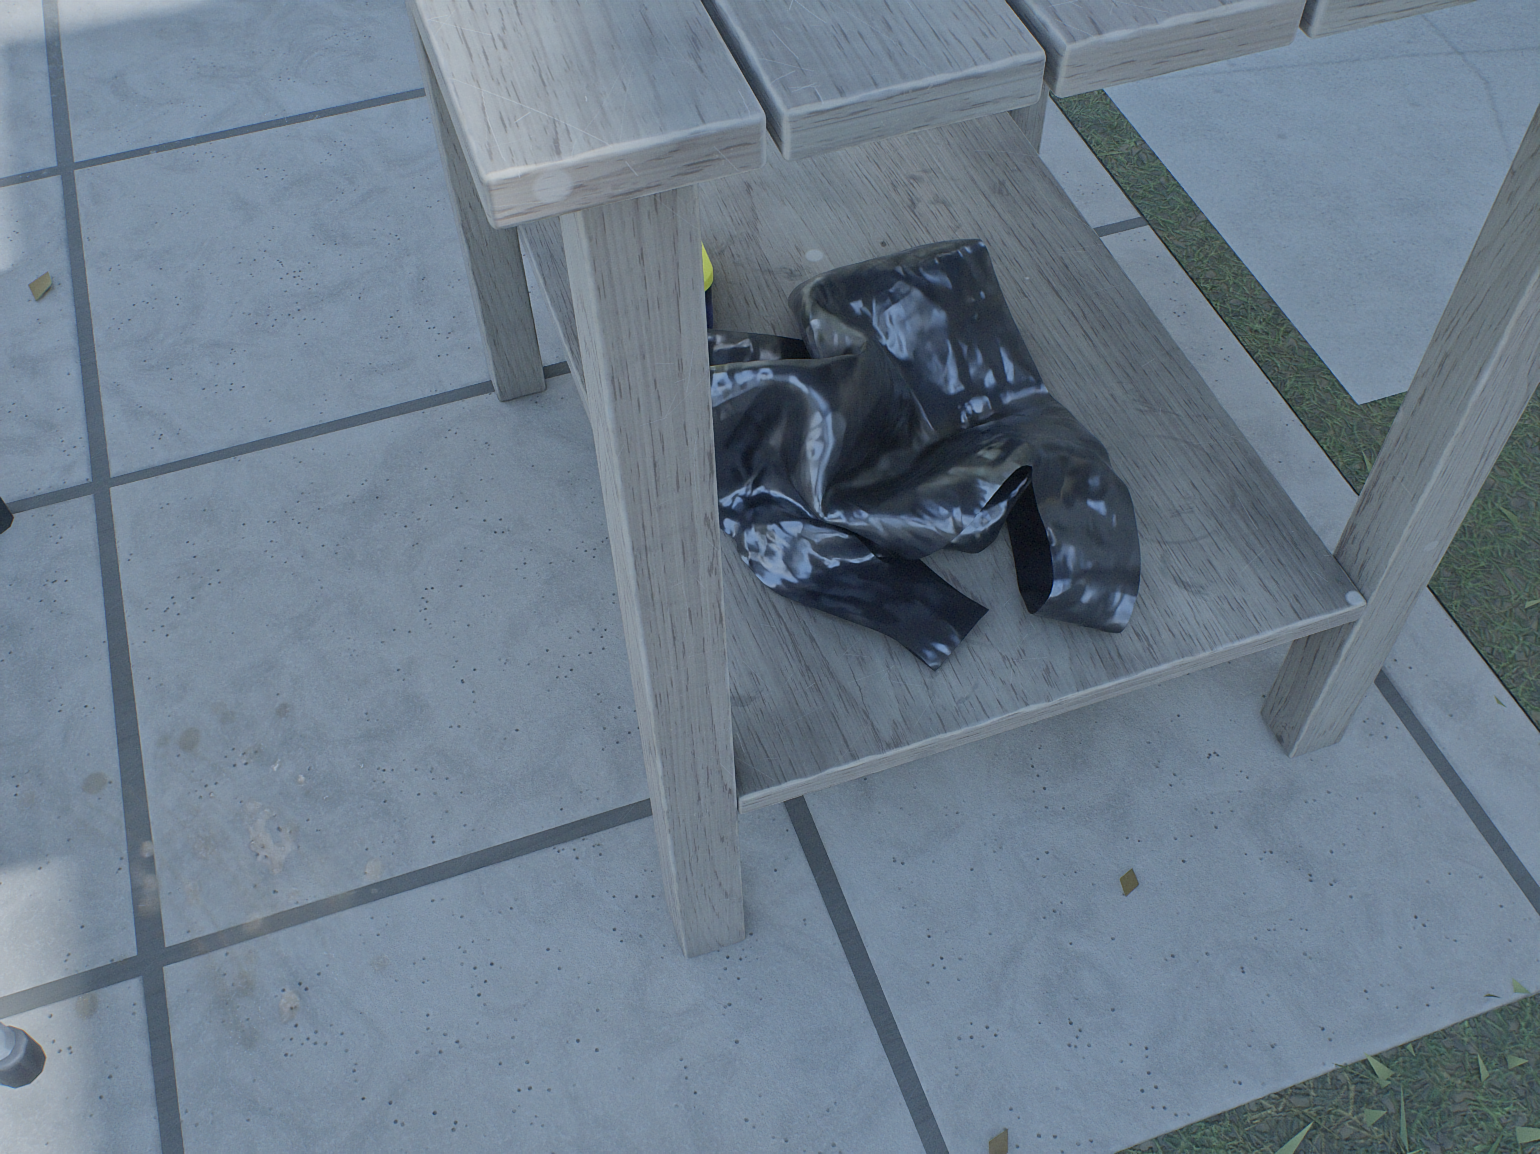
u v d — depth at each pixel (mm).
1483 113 1418
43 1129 875
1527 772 998
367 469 1177
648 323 515
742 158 437
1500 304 697
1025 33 450
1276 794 991
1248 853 966
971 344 961
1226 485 919
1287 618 859
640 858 972
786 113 431
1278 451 1171
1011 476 880
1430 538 829
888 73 440
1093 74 457
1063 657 846
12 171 1409
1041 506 849
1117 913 943
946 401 958
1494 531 1120
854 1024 905
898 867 965
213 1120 876
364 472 1175
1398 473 806
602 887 961
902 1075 887
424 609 1095
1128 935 934
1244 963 922
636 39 450
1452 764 1004
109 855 982
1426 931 933
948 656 848
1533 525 1123
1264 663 1053
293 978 927
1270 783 996
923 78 439
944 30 452
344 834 987
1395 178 1364
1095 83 460
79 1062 898
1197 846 970
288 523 1145
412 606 1096
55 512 1156
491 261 1106
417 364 1246
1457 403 745
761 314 1017
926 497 848
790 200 1087
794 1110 875
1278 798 990
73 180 1401
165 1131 875
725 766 763
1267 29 466
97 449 1198
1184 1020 902
